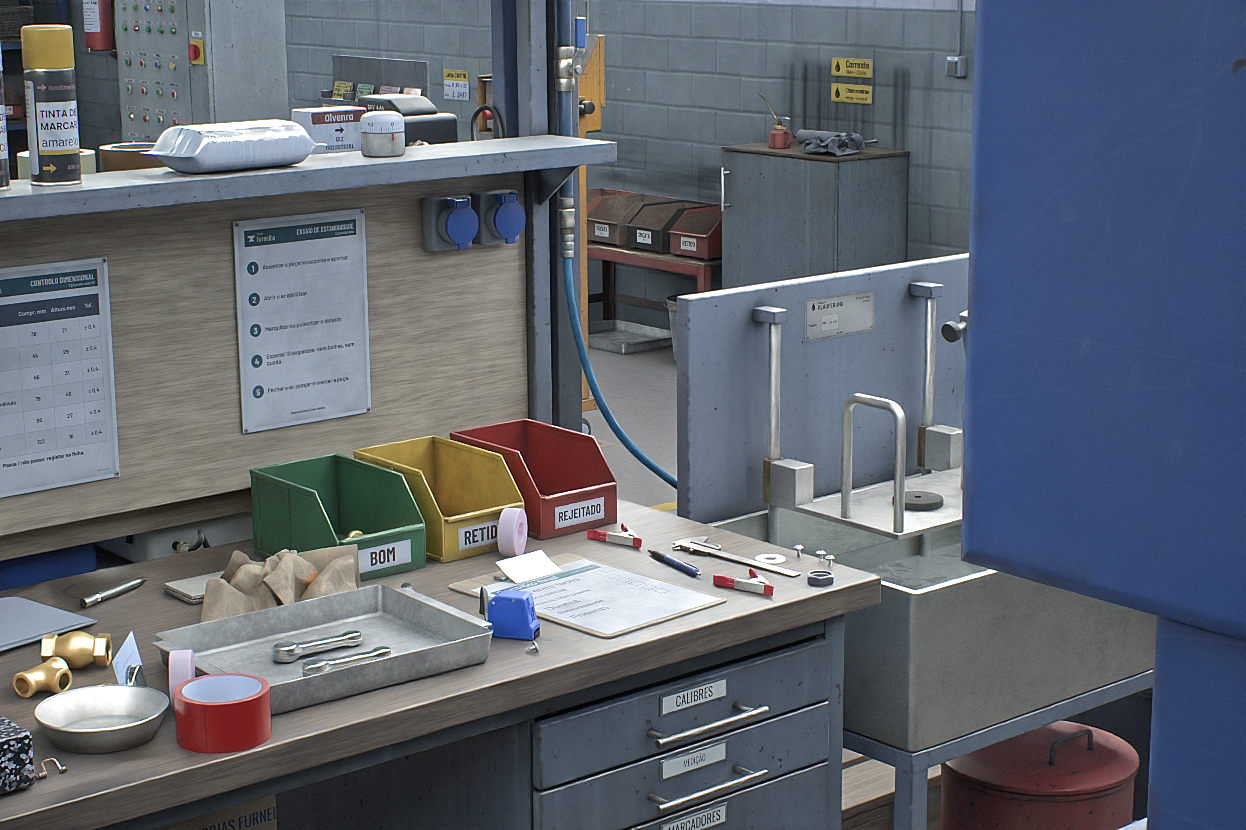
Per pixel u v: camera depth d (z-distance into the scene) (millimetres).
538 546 3223
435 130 3475
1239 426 267
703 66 9263
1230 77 261
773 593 2991
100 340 3043
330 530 3026
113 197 2822
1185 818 287
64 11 13467
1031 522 294
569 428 3627
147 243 3071
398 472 3196
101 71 13347
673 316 9111
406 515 3137
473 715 2633
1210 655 280
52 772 2378
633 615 2888
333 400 3306
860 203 8317
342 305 3289
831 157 8232
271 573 2872
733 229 8673
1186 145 267
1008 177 289
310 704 2568
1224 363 267
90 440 3057
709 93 9259
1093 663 3417
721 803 2976
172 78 8366
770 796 3036
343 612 2874
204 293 3141
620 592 2988
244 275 3173
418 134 3455
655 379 8831
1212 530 272
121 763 2402
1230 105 261
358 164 3063
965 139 8227
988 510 300
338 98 8273
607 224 9302
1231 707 279
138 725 2429
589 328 9782
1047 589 3312
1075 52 277
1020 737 3778
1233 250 264
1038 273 287
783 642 3025
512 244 3482
